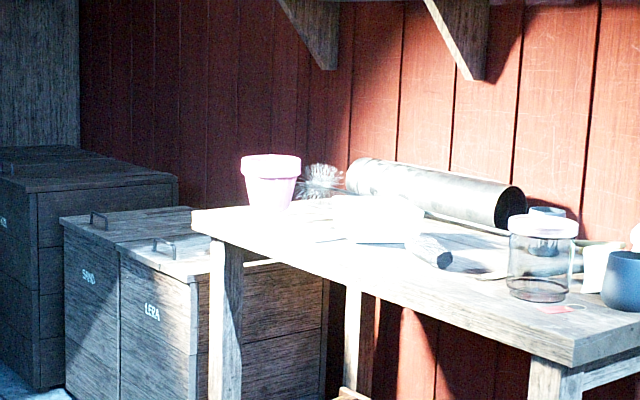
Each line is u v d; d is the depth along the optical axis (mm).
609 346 1320
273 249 1840
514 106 2034
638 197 1810
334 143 2579
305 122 2668
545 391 1345
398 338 2429
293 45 2697
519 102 2032
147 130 3505
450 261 1627
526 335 1327
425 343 2345
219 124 3073
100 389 2698
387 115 2389
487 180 1979
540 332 1306
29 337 2900
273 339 2396
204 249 2460
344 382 2445
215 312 2109
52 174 3054
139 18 3479
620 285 1396
